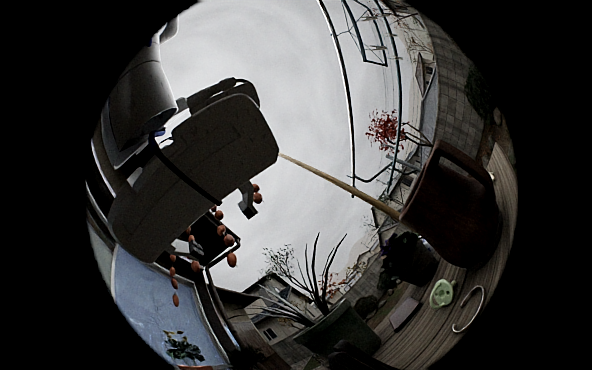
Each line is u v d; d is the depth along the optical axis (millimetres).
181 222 84
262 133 102
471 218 60
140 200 52
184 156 71
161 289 428
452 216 85
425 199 115
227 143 90
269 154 116
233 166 99
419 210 123
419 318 100
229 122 81
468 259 54
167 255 659
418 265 209
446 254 91
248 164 107
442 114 1349
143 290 238
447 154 77
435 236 107
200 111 64
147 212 59
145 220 57
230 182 103
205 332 467
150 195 59
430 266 193
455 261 75
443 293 83
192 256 110
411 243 239
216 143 84
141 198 53
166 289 482
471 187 69
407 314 140
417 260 215
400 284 2708
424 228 122
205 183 89
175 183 72
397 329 128
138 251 51
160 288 424
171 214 75
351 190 580
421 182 120
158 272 517
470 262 51
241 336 1498
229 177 101
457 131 1218
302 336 163
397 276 237
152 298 274
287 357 2312
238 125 87
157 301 300
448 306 54
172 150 59
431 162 102
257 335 1879
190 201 85
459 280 70
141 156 600
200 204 92
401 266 225
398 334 109
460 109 869
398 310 191
